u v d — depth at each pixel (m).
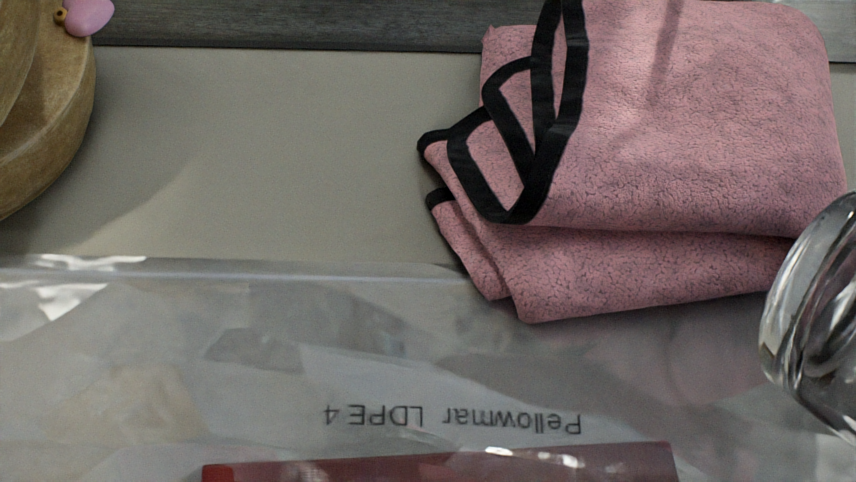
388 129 0.773
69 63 0.753
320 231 0.740
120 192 0.750
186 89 0.785
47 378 0.695
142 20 0.808
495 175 0.732
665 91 0.736
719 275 0.710
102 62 0.794
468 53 0.800
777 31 0.774
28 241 0.735
